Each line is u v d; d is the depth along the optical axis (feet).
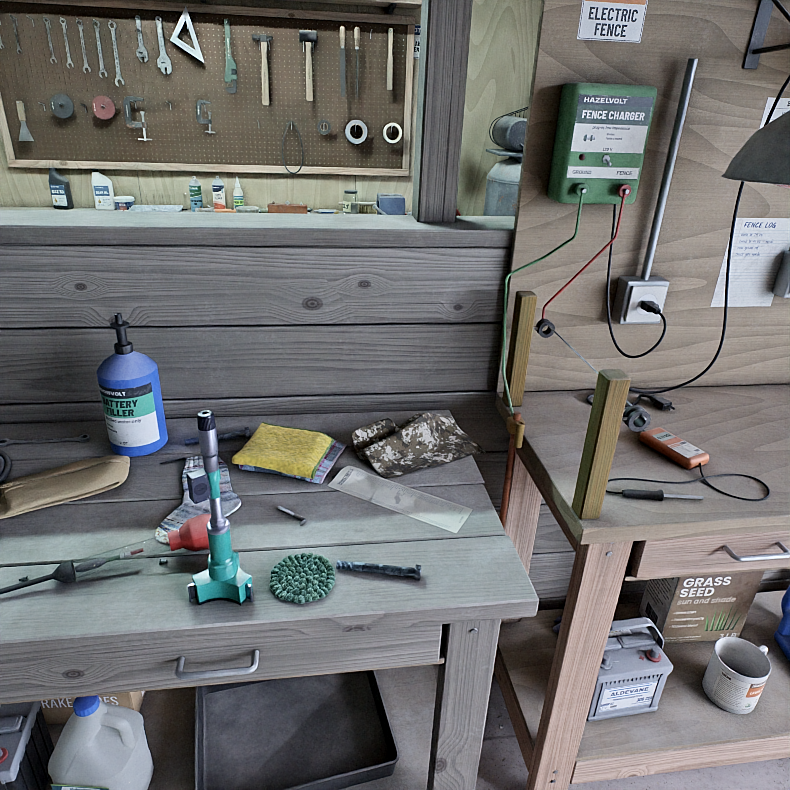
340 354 4.636
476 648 3.352
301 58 10.656
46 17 9.899
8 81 10.210
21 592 2.984
